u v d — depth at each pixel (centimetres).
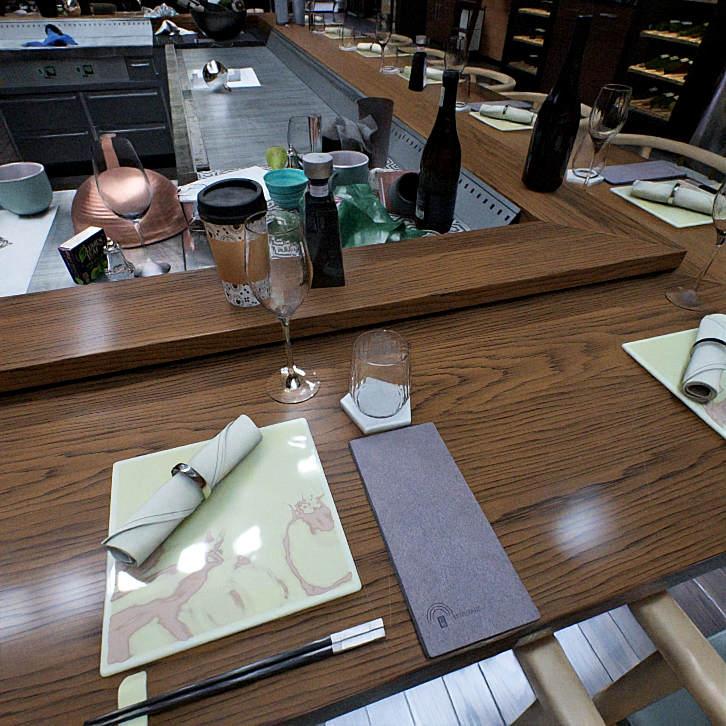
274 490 48.6
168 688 36.6
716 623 112.6
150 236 96.0
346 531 46.6
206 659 38.1
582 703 43.5
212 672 37.4
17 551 44.6
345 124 116.7
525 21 514.3
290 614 40.8
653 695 52.4
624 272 80.7
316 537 44.8
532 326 72.4
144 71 291.2
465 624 39.8
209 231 59.8
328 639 38.5
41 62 273.7
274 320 65.0
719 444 55.6
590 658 106.6
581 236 85.5
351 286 71.8
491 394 61.2
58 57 273.2
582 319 74.0
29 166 106.4
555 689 44.3
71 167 316.3
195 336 62.3
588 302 77.6
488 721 97.6
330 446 54.5
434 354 67.1
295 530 45.3
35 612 40.6
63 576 42.9
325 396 60.5
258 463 51.0
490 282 73.2
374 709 98.9
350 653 38.6
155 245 96.4
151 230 95.5
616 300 78.2
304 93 207.1
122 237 94.0
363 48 249.0
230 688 36.7
